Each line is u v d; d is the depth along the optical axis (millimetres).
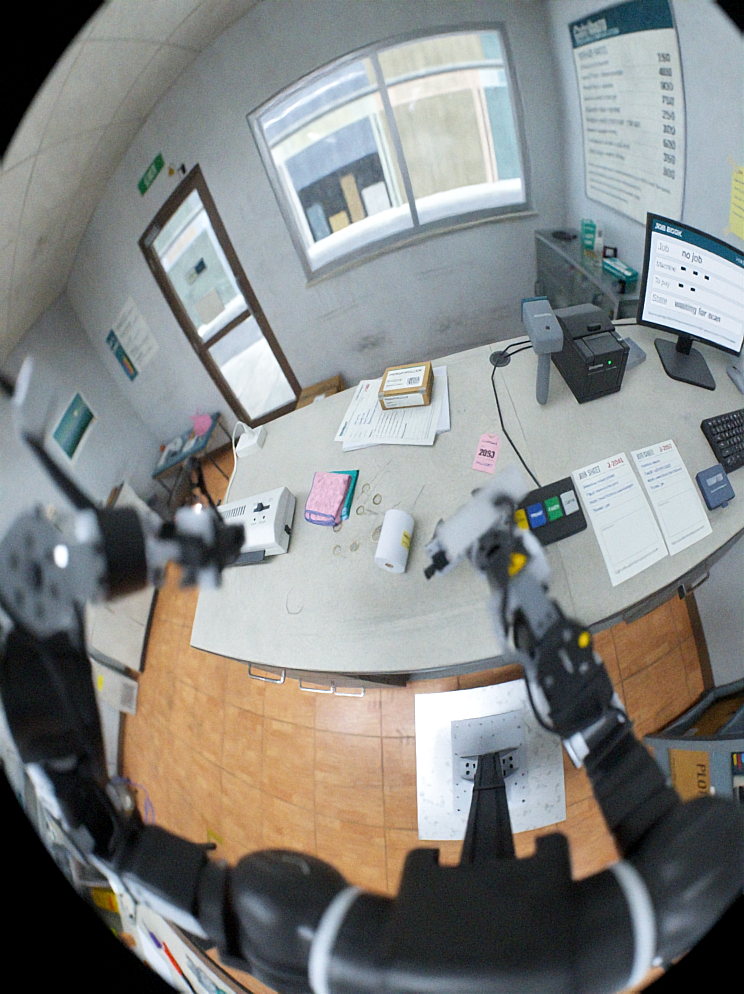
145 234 1099
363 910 68
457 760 574
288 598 533
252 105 834
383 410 744
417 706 698
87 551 73
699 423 421
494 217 1456
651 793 81
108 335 1473
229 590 585
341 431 748
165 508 2322
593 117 692
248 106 829
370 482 637
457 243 1612
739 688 310
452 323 2016
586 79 565
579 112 768
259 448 850
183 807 756
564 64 625
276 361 2129
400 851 680
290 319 1888
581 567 399
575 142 942
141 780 797
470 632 408
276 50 626
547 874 70
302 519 639
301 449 783
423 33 693
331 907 66
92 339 1408
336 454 723
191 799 808
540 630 205
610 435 505
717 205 295
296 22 525
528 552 233
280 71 734
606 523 417
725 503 299
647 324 524
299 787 912
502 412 632
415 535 533
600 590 366
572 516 435
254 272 1594
